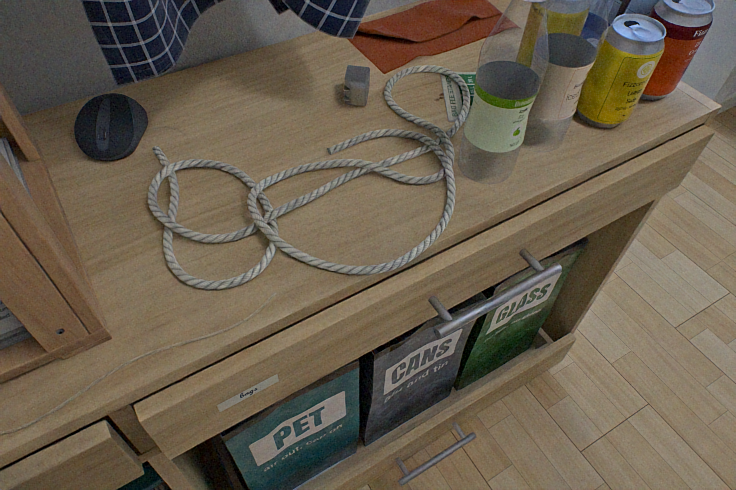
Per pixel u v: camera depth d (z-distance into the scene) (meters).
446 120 0.677
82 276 0.499
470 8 0.836
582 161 0.639
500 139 0.562
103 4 0.480
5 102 0.532
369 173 0.617
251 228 0.548
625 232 0.902
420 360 0.894
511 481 1.113
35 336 0.432
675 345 1.315
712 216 1.574
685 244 1.507
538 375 1.172
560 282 0.999
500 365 1.159
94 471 0.473
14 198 0.344
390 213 0.581
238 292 0.514
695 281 1.432
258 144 0.641
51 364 0.466
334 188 0.601
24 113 0.675
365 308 0.533
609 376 1.261
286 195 0.592
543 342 1.155
